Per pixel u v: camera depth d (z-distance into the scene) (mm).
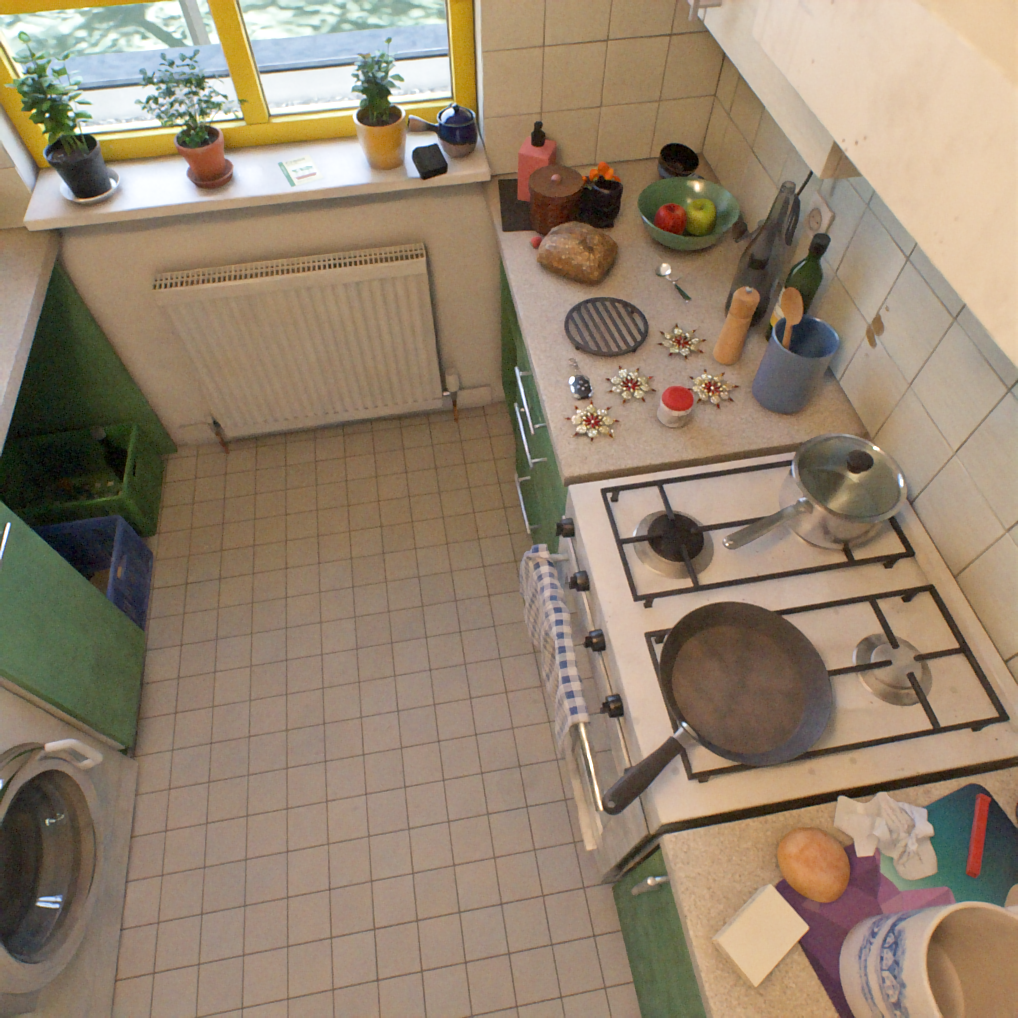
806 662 1052
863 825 965
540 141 1669
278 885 1743
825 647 1133
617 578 1205
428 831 1808
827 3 577
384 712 1978
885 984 770
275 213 1846
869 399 1343
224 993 1623
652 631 1107
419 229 1958
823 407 1403
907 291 1197
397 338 2133
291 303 1967
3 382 1464
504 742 1929
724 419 1388
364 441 2514
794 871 913
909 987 724
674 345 1493
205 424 2435
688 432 1371
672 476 1322
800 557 1224
